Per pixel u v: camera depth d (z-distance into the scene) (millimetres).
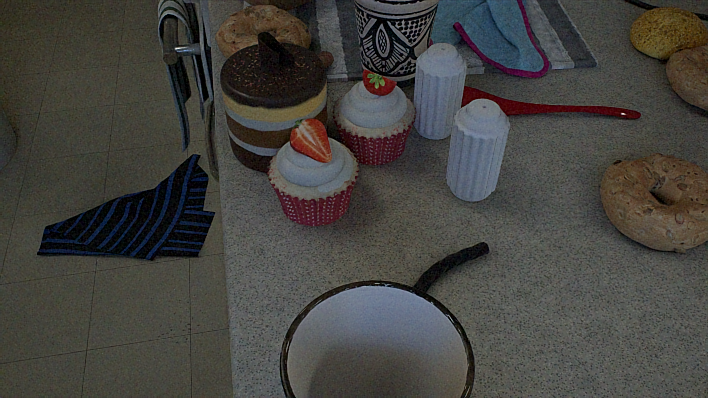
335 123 544
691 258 485
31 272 1636
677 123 595
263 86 508
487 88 633
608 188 504
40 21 2480
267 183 541
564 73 651
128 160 1928
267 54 507
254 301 458
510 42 664
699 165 556
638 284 468
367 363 352
